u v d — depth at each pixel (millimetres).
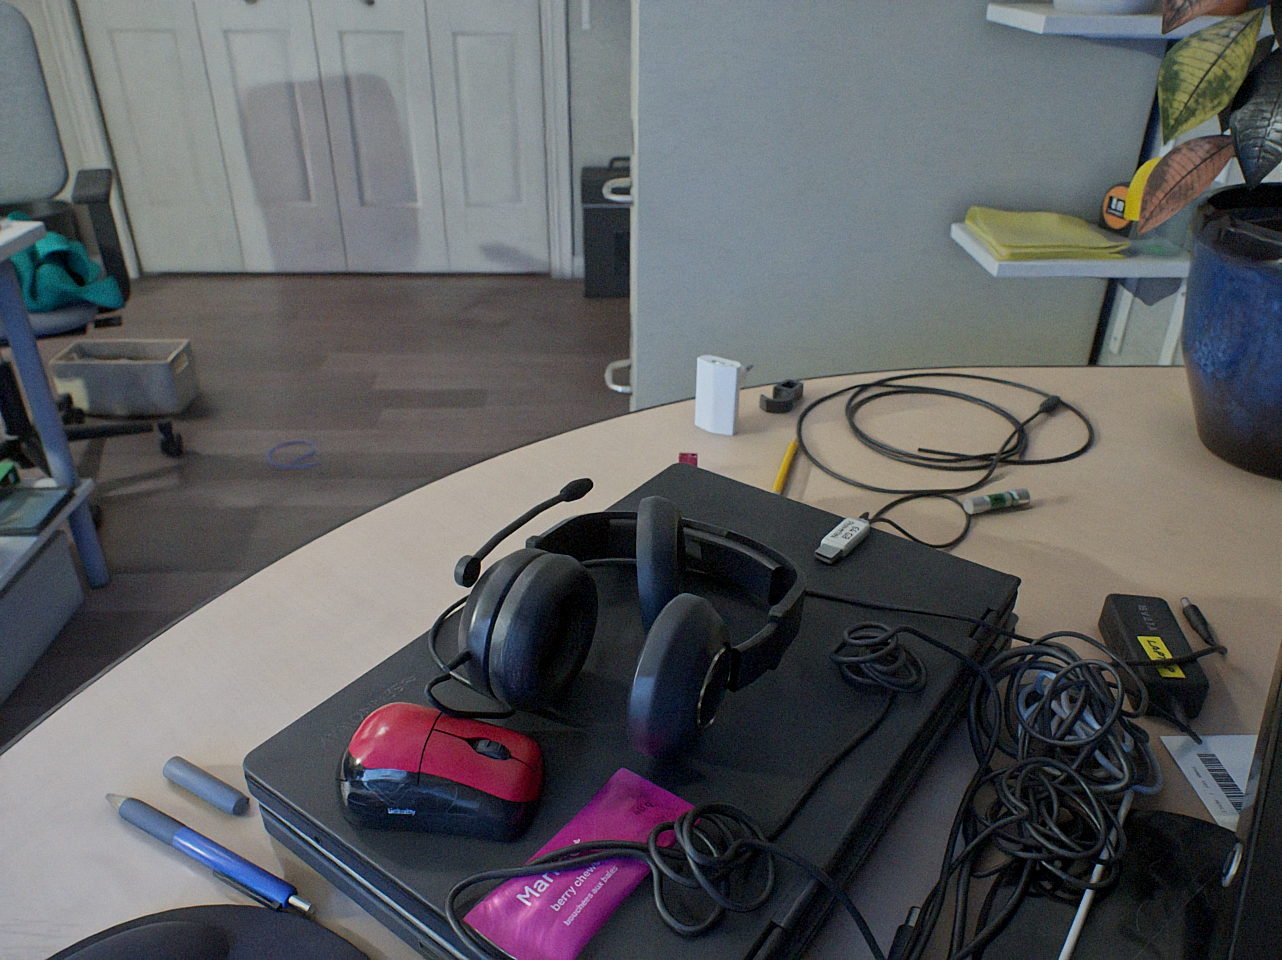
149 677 596
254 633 634
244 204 3498
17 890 465
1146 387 990
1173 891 453
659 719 432
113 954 419
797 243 1351
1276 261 722
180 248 3567
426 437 2508
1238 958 318
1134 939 430
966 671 548
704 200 1318
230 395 2713
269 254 3589
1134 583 693
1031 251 1192
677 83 1245
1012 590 601
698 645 439
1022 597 678
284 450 2438
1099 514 775
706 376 870
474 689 517
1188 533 751
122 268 2164
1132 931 434
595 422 905
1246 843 370
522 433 2534
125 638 1798
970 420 919
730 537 590
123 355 2676
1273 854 328
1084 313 1415
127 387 2563
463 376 2844
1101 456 860
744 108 1262
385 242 3581
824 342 1424
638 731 437
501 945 382
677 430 894
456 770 428
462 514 763
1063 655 544
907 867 482
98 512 2117
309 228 3547
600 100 3338
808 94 1256
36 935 445
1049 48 1239
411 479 2319
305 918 450
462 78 3323
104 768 532
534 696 471
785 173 1304
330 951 435
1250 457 823
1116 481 821
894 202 1328
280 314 3271
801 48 1229
